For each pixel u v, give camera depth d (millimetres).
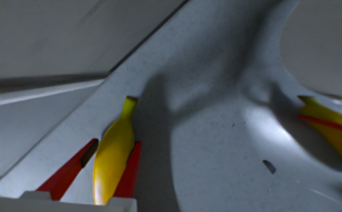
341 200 110
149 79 190
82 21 472
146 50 186
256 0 173
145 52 186
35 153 210
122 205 122
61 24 425
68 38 489
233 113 190
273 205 202
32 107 690
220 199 205
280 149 138
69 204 107
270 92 135
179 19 179
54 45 471
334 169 101
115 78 192
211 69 185
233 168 199
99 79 946
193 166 201
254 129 161
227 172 200
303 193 153
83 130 202
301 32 118
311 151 112
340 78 91
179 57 185
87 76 831
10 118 635
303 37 115
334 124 94
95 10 472
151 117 196
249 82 157
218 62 183
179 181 205
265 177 198
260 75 145
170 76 188
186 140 197
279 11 145
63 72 630
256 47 154
